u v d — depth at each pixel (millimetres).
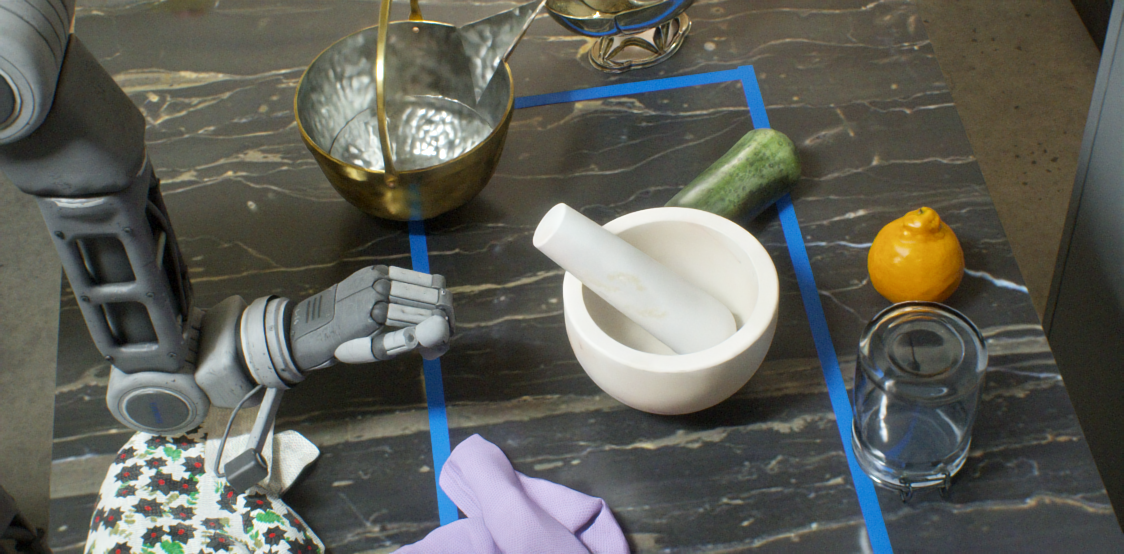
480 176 1463
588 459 1362
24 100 1072
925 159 1542
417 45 1538
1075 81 2688
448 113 1561
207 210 1541
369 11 1693
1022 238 2499
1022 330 1421
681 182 1538
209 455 1338
